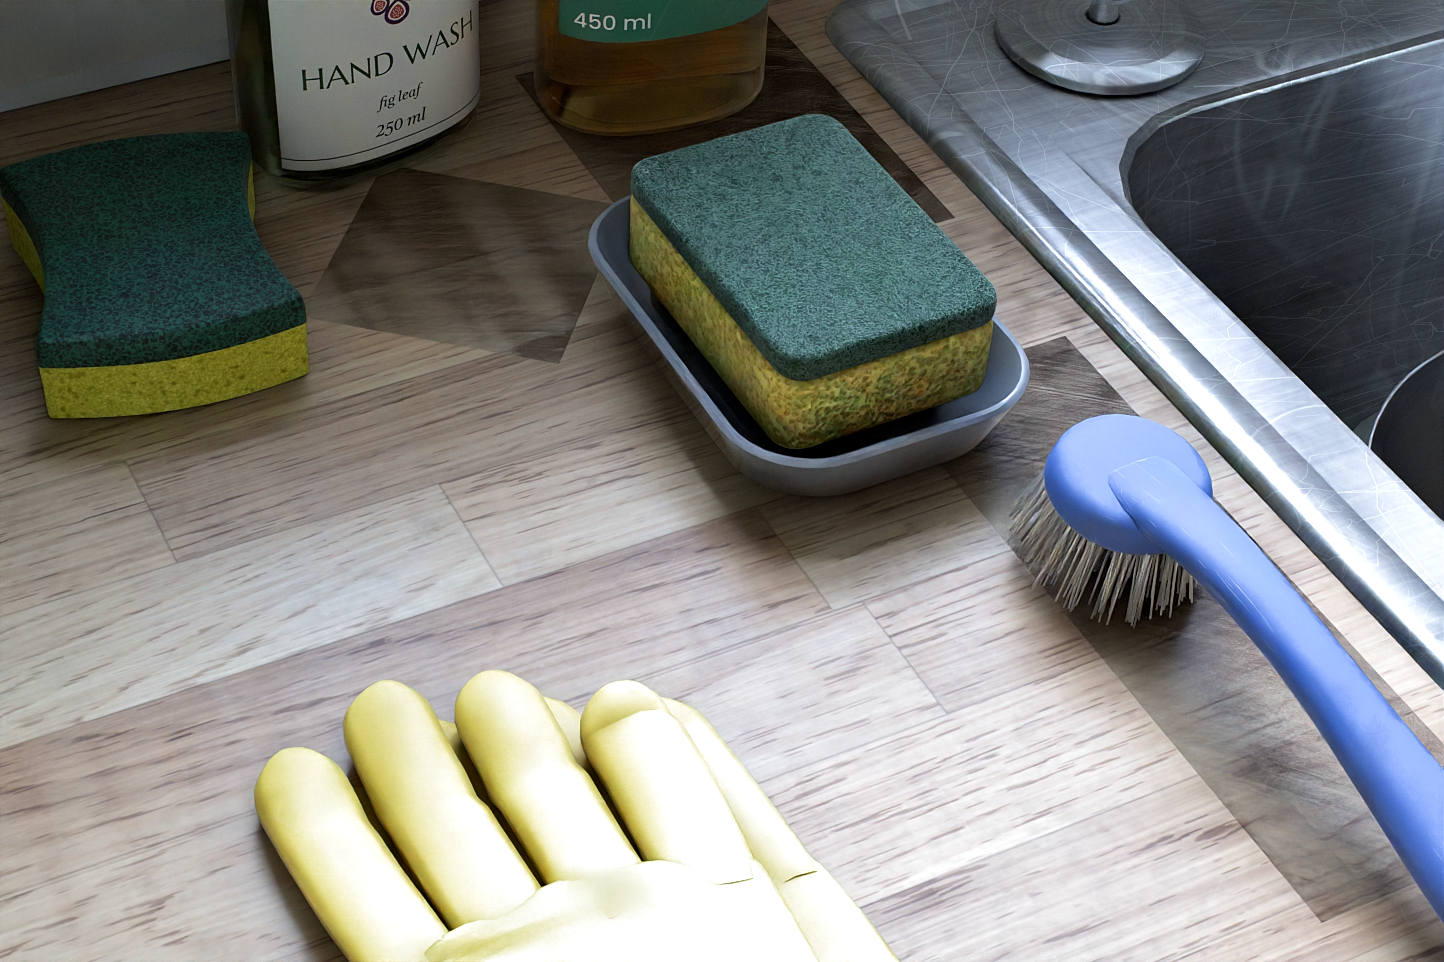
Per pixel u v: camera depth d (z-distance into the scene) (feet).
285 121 2.463
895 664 2.104
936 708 2.071
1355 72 2.782
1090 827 1.989
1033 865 1.959
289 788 1.929
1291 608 1.997
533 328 2.393
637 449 2.279
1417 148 2.903
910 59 2.728
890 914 1.919
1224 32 2.796
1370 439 2.744
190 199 2.361
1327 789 2.028
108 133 2.583
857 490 2.253
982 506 2.246
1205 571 2.029
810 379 2.151
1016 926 1.916
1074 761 2.037
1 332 2.354
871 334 2.162
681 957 1.821
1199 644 2.136
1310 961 1.905
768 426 2.203
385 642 2.096
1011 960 1.894
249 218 2.346
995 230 2.534
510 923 1.831
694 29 2.543
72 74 2.621
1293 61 2.761
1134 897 1.941
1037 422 2.329
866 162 2.340
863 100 2.685
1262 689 2.103
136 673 2.059
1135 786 2.021
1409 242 2.993
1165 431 2.152
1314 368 3.047
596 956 1.813
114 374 2.240
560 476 2.249
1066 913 1.927
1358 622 2.163
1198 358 2.389
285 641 2.092
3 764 1.985
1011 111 2.669
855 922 1.897
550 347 2.374
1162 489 2.089
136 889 1.904
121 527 2.178
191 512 2.195
